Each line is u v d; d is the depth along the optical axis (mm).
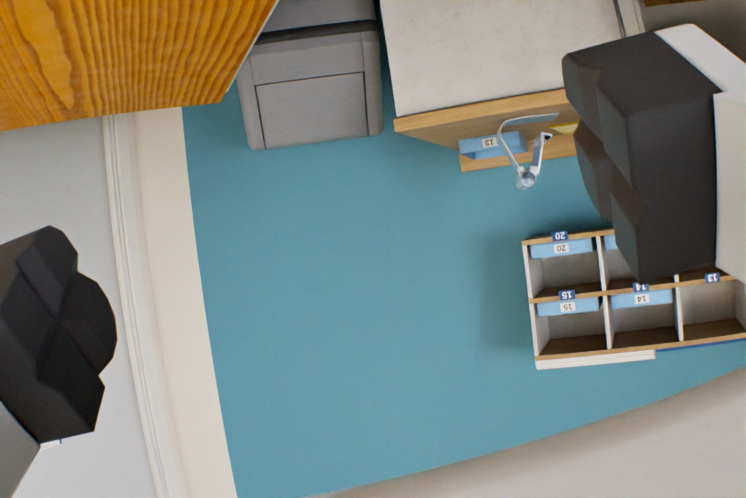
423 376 1947
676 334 1538
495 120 1382
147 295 2281
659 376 1686
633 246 57
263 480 2187
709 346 1627
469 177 1861
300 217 2069
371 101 1640
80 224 2064
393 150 1941
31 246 64
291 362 2112
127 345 2206
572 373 1780
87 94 1119
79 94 1106
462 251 1881
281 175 2086
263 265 2129
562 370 1790
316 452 2100
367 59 1562
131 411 2173
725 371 1610
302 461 2122
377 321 1992
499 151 1775
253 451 2193
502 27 1306
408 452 1979
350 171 1996
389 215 1958
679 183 52
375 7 1934
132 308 2199
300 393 2107
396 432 1990
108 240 2182
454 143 1681
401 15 1387
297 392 2111
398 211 1946
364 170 1979
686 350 1653
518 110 1288
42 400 62
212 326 2222
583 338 1713
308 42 1524
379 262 1978
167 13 818
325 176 2028
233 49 1032
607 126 53
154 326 2295
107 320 75
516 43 1298
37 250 64
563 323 1772
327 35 1525
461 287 1888
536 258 1710
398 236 1951
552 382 1803
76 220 2048
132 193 2246
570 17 1251
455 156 1872
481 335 1874
